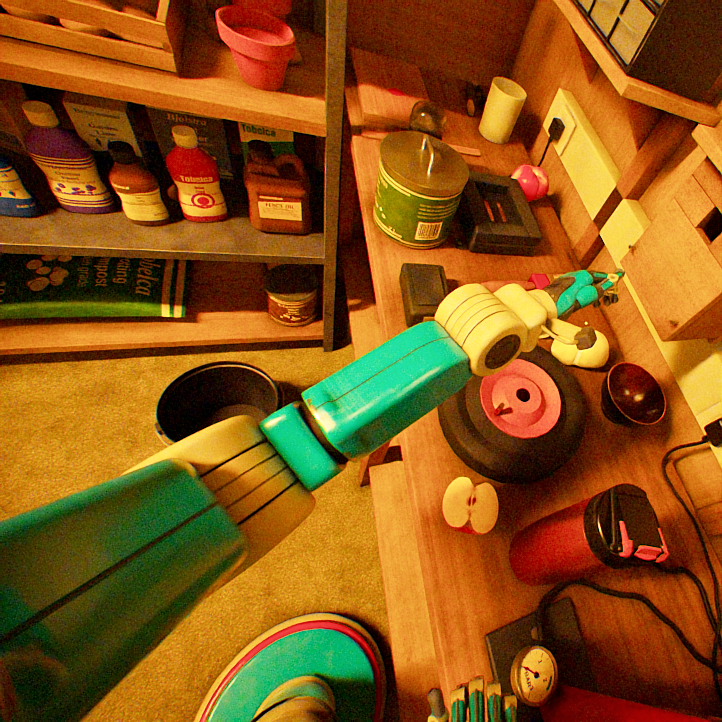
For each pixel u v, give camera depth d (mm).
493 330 298
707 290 491
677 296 530
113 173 846
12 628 102
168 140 986
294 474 253
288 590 1096
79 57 657
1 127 877
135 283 1158
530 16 1154
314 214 1178
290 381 1392
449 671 442
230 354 1360
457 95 1141
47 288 1061
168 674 932
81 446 1082
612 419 703
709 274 487
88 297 1089
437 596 475
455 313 312
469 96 1137
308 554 1156
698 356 679
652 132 739
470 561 510
